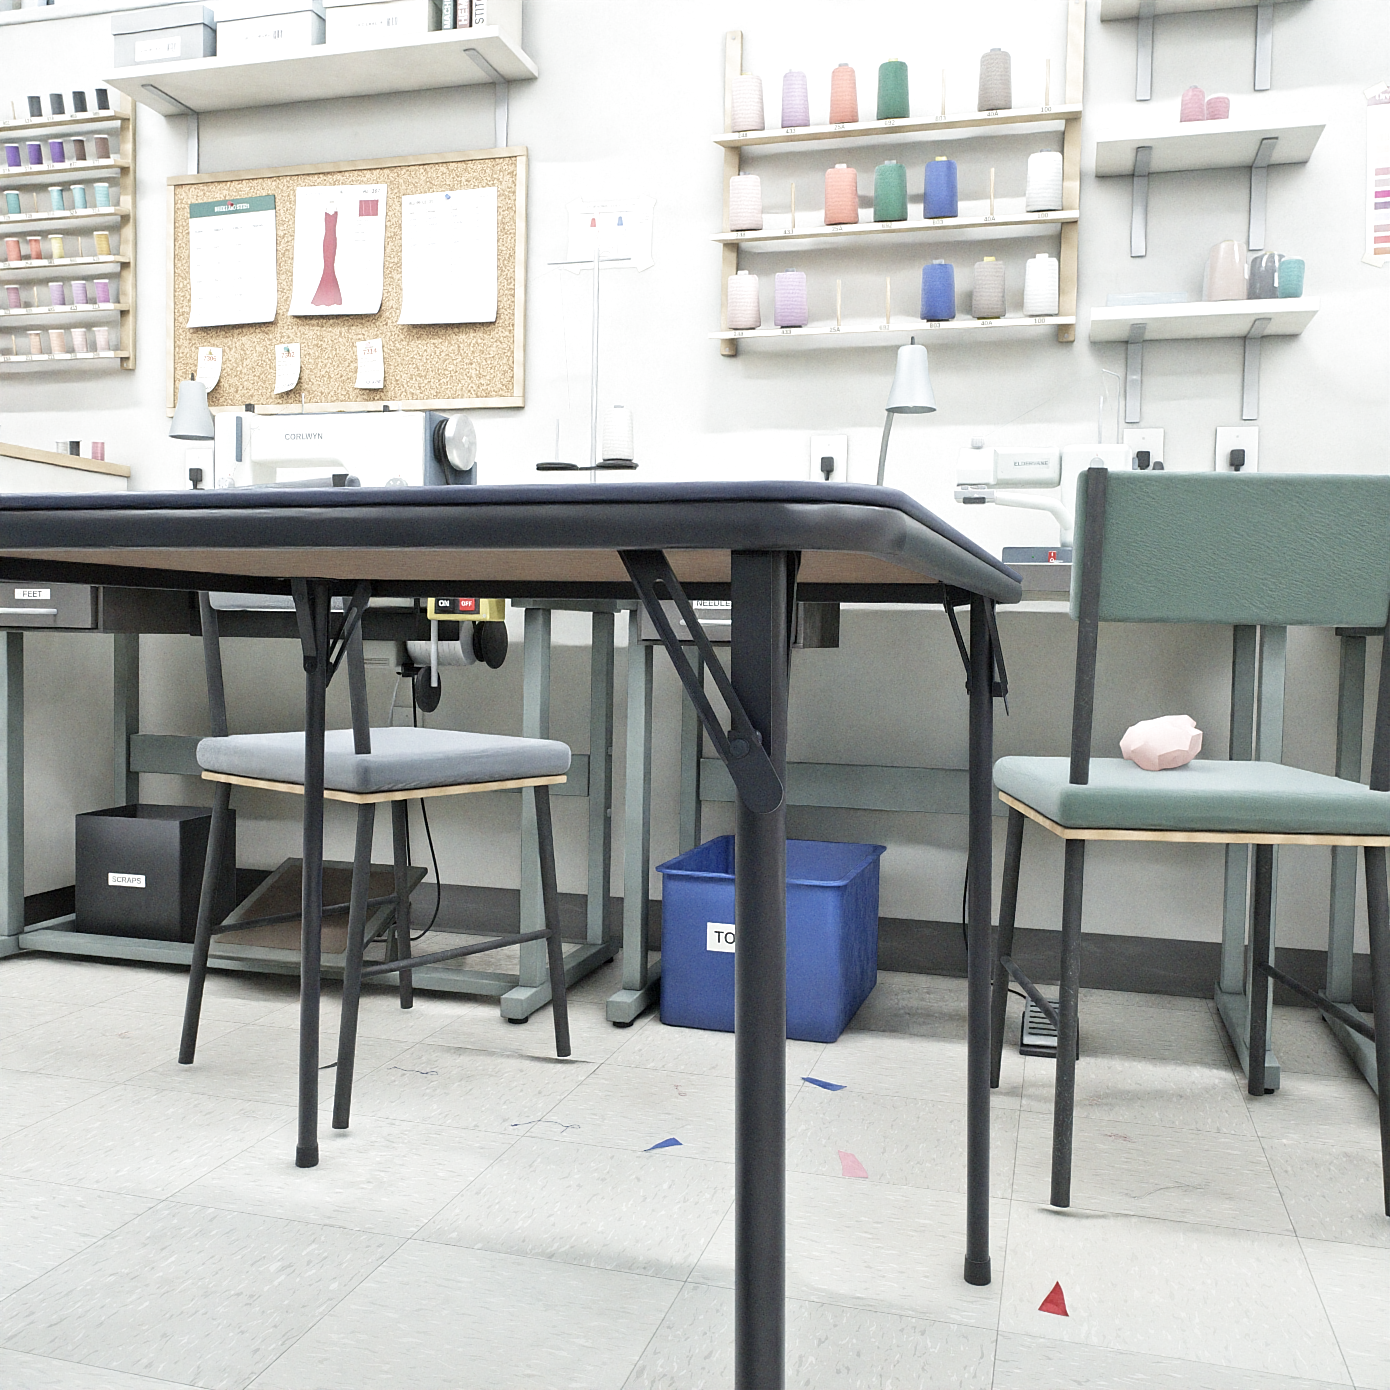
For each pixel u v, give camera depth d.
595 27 2.694
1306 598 1.485
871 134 2.517
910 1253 1.404
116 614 2.391
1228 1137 1.751
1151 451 2.429
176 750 2.811
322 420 2.431
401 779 1.734
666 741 2.710
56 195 2.980
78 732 2.877
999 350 2.503
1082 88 2.429
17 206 3.021
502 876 2.820
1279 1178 1.620
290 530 0.613
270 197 2.894
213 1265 1.348
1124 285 2.439
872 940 2.418
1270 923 1.963
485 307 2.765
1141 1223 1.487
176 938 2.568
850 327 2.467
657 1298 1.299
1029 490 2.498
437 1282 1.322
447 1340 1.215
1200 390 2.410
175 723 3.025
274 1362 1.173
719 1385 1.150
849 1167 1.627
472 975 2.324
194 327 2.959
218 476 2.498
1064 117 2.412
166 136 2.974
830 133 2.488
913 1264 1.379
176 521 0.631
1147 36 2.406
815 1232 1.449
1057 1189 1.499
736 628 0.575
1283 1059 2.086
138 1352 1.185
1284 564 1.481
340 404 2.864
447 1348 1.201
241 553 1.052
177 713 3.023
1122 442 2.450
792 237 2.541
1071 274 2.446
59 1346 1.192
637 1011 2.212
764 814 0.575
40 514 0.657
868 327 2.459
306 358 2.886
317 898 1.577
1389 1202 1.490
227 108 2.921
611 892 2.755
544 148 2.733
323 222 2.861
